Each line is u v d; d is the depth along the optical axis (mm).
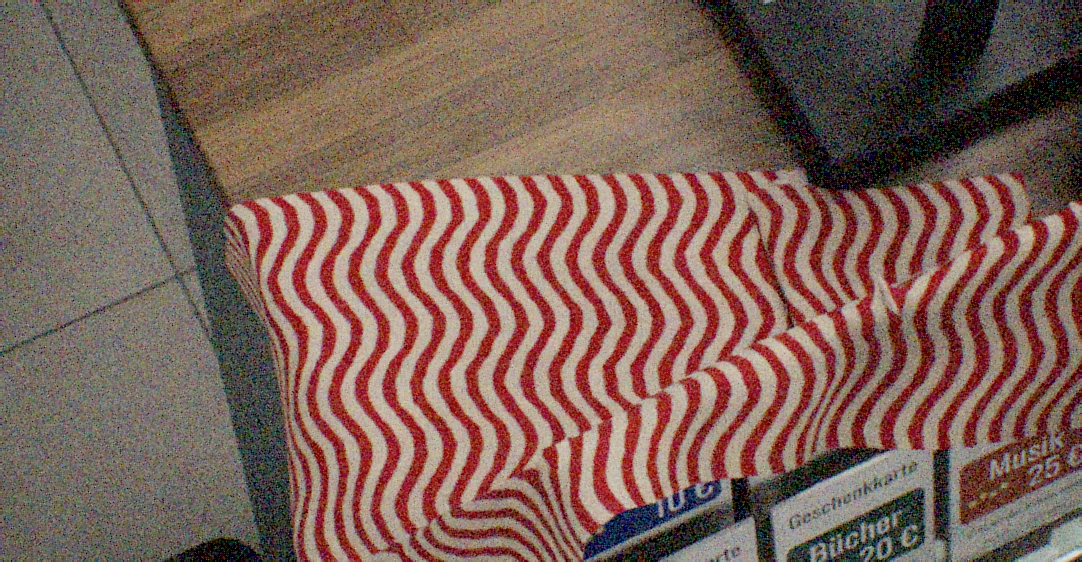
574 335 1571
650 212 1605
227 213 1613
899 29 1622
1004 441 1434
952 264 1354
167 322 2596
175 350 2583
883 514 1430
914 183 1615
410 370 1561
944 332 1374
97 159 2671
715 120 1633
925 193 1611
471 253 1593
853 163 1587
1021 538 1519
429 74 1647
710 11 1666
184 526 2507
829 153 1588
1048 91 1629
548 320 1575
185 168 1834
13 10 2744
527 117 1634
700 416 1330
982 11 1573
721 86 1643
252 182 1615
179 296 2608
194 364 2577
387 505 1527
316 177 1616
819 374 1345
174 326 2594
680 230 1600
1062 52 1615
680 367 1562
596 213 1605
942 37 1595
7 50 2724
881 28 1622
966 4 1556
